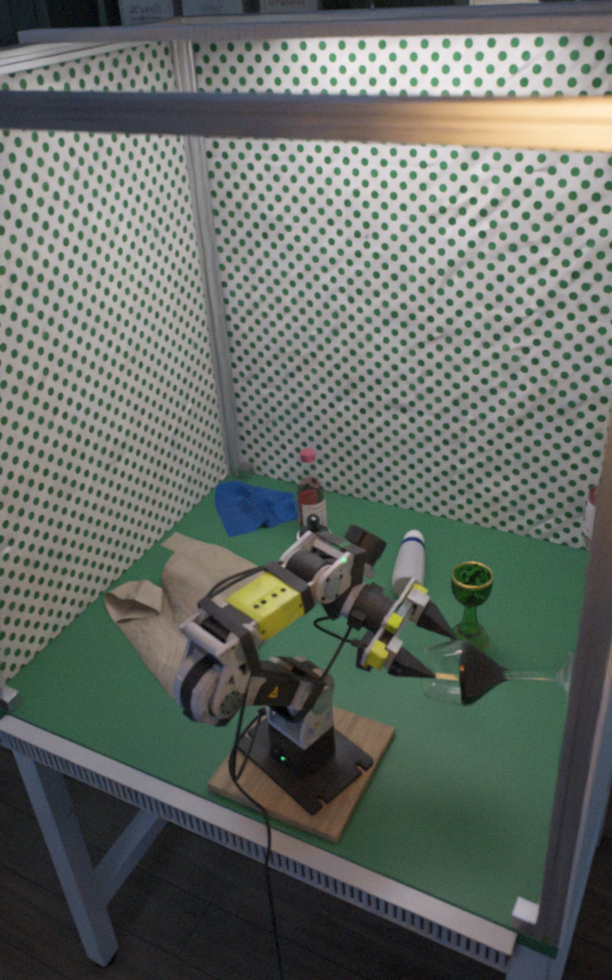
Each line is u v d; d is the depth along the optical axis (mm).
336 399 1795
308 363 1782
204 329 1813
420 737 1329
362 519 1832
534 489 1679
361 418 1790
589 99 577
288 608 1082
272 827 1215
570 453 1603
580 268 1422
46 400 1435
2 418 1356
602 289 1422
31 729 1399
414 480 1807
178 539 1810
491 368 1591
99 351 1529
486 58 1327
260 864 2070
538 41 1282
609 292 1419
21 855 2133
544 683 1406
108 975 1869
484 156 1403
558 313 1478
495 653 1471
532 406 1591
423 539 1707
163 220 1616
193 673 1048
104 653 1535
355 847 1176
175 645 1536
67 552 1563
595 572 743
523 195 1405
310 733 1226
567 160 1347
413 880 1130
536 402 1583
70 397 1486
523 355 1548
